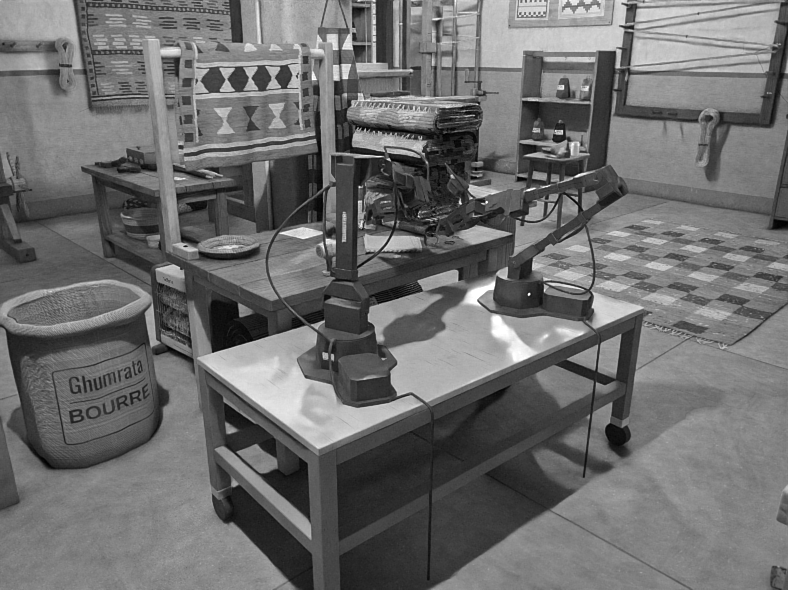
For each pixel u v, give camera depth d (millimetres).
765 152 4648
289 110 2050
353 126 2412
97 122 4608
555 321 1687
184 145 1843
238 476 1447
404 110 2018
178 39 4802
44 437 1756
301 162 2374
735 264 3577
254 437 1596
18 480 1754
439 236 2101
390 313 1734
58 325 1649
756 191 4750
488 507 1657
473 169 5747
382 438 1240
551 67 5718
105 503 1666
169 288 2431
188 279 1938
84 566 1461
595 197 5292
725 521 1612
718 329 2724
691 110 4912
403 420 1266
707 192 5000
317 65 2232
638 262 3604
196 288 1945
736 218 4628
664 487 1738
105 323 1708
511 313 1714
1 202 3684
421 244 2011
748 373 2366
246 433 1588
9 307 1775
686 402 2166
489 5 6032
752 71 4591
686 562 1481
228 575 1438
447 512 1638
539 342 1563
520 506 1661
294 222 2437
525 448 1580
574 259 3651
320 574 1239
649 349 2553
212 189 3138
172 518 1613
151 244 3381
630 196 5336
